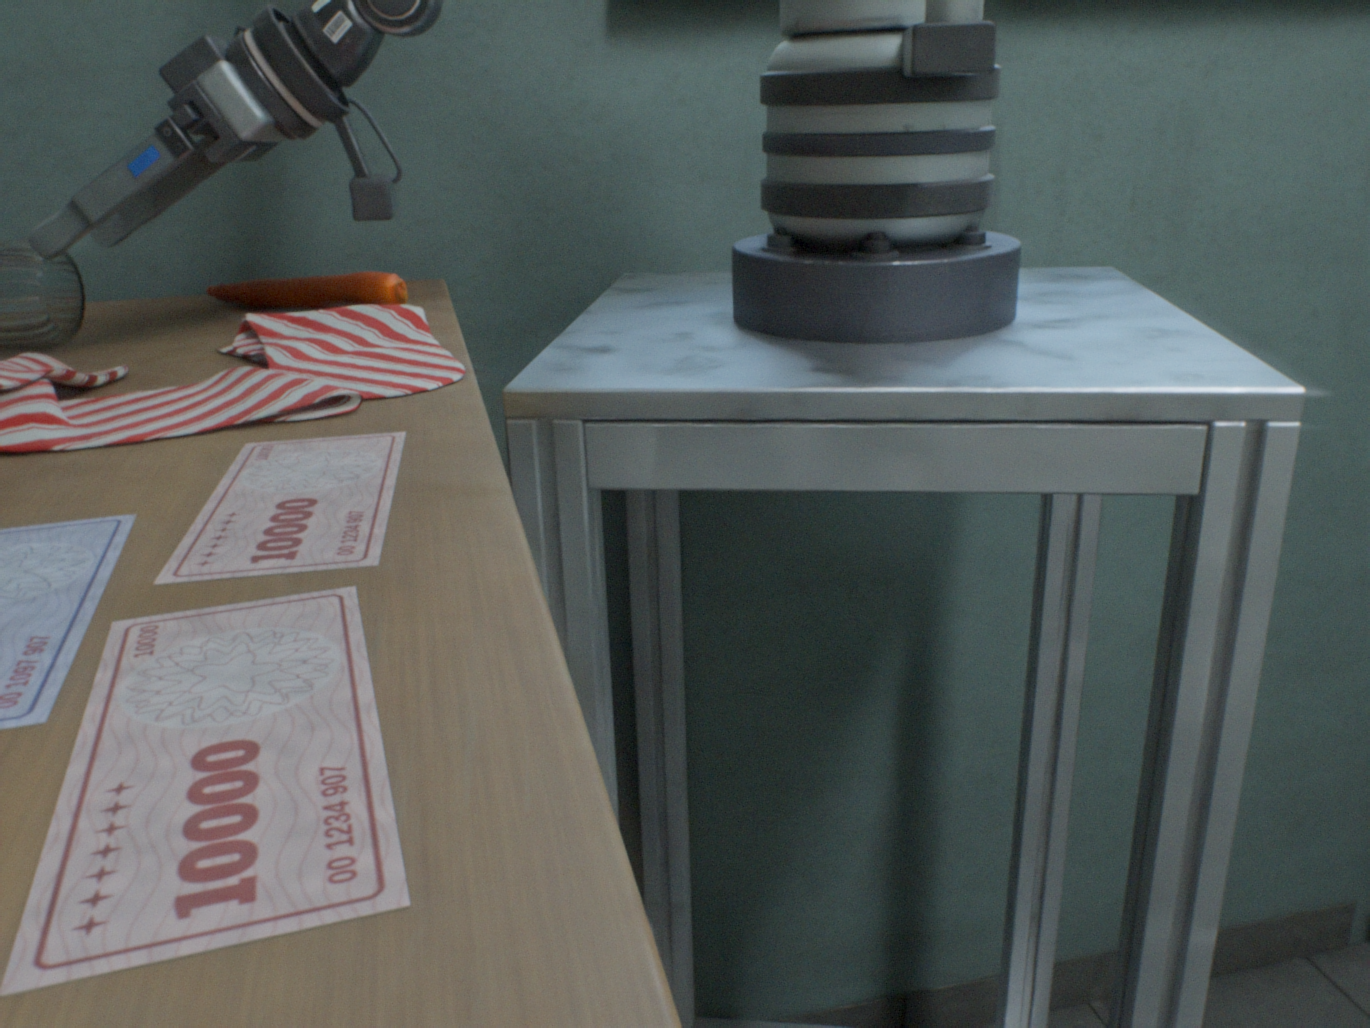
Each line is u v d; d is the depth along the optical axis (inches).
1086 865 51.11
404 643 11.93
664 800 41.89
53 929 7.90
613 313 30.09
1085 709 48.17
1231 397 21.09
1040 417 21.66
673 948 43.82
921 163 25.13
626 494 37.66
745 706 44.42
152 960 7.58
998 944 51.51
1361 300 44.54
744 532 41.95
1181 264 42.29
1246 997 53.87
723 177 37.55
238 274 35.26
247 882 8.32
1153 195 41.13
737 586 42.62
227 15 32.90
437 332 27.61
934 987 51.51
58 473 17.91
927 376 22.61
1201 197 41.58
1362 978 54.69
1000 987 44.03
